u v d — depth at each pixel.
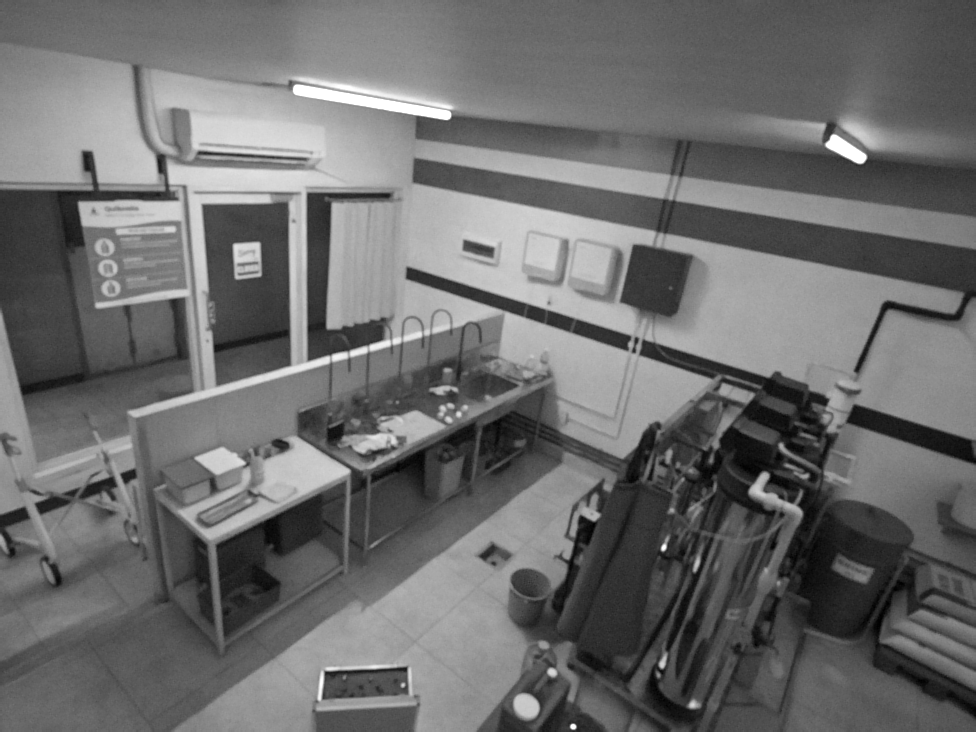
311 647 3.091
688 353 4.242
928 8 0.502
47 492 3.105
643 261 4.115
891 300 3.404
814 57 0.757
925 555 3.613
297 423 3.605
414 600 3.485
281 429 3.515
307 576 3.448
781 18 0.591
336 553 3.781
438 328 4.544
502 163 4.797
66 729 2.552
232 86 3.828
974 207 3.076
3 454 3.493
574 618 2.946
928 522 3.586
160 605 3.228
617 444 4.823
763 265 3.778
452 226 5.302
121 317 5.730
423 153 5.288
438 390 4.394
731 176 3.757
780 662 2.927
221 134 3.665
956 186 3.099
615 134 4.152
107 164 3.405
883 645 3.469
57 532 3.659
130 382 5.668
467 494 4.583
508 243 4.970
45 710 2.618
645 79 1.166
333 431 3.564
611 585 2.779
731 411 4.159
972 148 1.786
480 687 2.989
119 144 3.419
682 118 2.042
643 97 1.507
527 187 4.710
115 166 3.441
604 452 4.878
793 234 3.626
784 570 3.083
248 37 1.331
